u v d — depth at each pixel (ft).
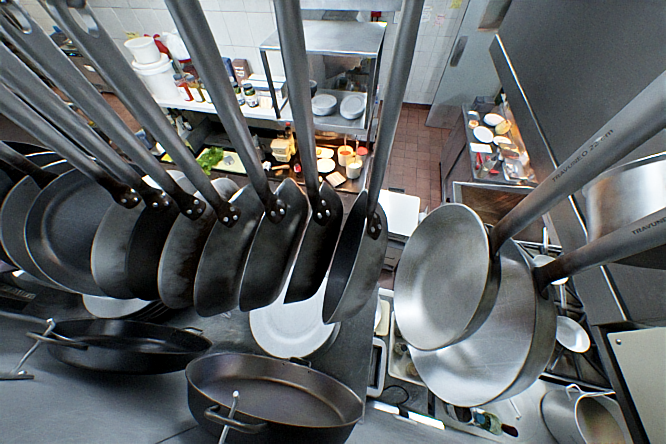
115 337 1.774
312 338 2.045
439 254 1.252
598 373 3.825
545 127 2.299
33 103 0.692
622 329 1.430
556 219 1.936
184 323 2.481
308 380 1.672
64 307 2.624
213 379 1.378
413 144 12.098
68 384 1.085
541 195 0.549
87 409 0.907
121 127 0.751
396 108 0.435
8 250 1.297
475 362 1.335
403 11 0.323
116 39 6.349
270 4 4.853
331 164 6.953
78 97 0.636
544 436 3.433
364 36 4.190
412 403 3.704
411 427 2.586
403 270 1.408
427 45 11.319
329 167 6.889
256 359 1.689
